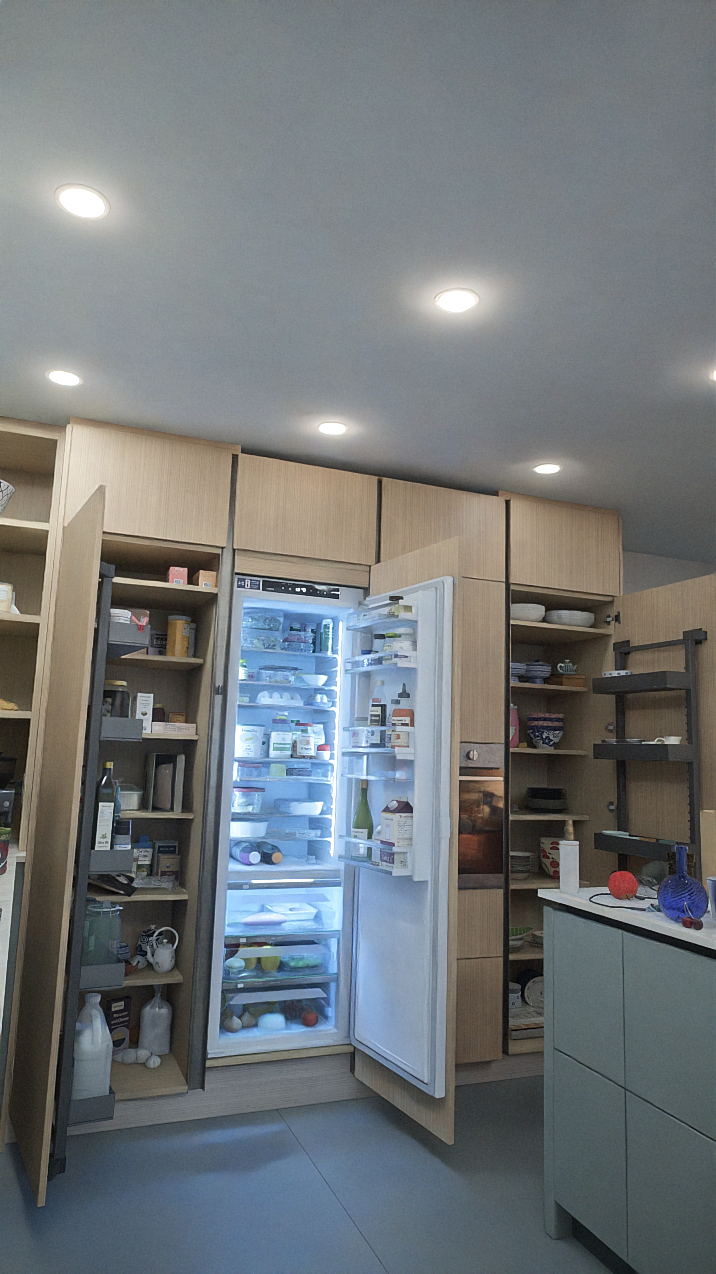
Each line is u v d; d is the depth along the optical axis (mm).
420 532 3472
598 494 3695
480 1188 2489
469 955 3296
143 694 3232
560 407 2799
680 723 3372
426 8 1322
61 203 1828
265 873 3135
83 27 1380
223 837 3058
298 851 3614
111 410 2958
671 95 1477
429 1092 2589
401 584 3140
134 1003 3329
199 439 3190
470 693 3458
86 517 2567
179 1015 3095
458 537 2849
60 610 2814
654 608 3572
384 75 1456
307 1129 2837
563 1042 2269
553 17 1330
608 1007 2114
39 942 2494
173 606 3485
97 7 1342
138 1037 3226
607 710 3803
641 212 1794
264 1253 2129
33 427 3079
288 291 2151
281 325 2325
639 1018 2008
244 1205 2350
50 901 2410
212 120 1574
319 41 1391
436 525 3506
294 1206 2354
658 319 2223
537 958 4037
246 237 1931
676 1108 1874
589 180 1701
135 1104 2815
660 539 4399
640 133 1569
